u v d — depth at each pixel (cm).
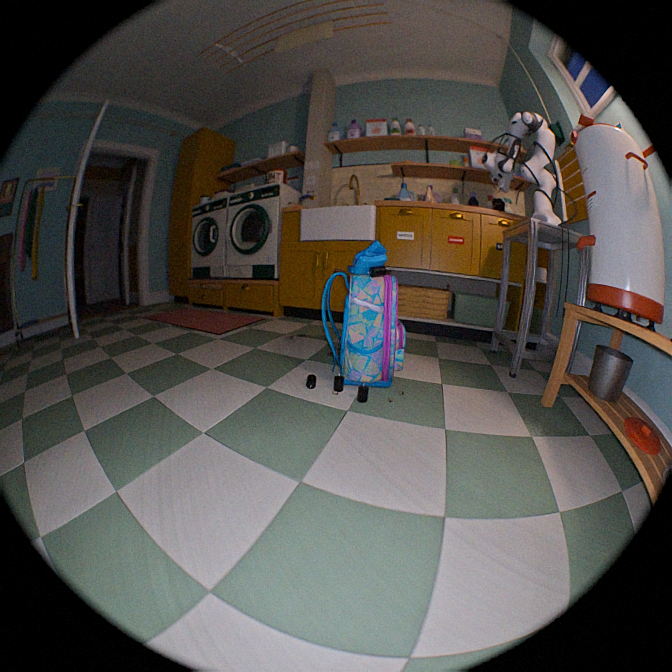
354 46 103.0
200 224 202.9
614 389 27.8
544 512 21.2
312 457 48.0
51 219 86.1
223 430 53.8
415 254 138.8
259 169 214.3
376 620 11.5
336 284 164.2
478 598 10.3
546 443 41.0
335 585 18.6
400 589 16.7
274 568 20.9
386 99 158.0
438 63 104.7
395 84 147.2
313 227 157.8
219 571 17.9
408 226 136.1
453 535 25.1
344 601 15.5
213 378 81.2
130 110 113.6
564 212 76.3
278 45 72.3
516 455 40.8
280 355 109.0
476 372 92.8
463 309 139.7
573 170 54.7
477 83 109.1
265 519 30.5
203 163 202.9
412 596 15.0
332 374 91.9
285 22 64.2
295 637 8.4
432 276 190.6
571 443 36.4
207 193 224.0
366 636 8.6
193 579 14.6
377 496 37.0
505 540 19.8
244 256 192.4
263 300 188.1
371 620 11.6
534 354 78.2
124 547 13.5
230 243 195.9
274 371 91.8
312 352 114.9
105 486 23.7
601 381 33.1
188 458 41.4
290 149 184.1
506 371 91.8
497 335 109.5
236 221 184.7
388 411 67.1
